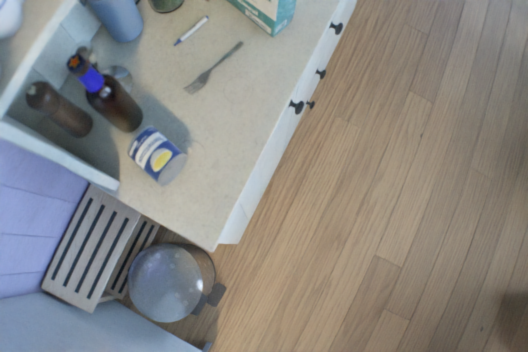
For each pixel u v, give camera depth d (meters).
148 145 0.589
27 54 0.356
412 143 1.568
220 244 1.491
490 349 1.392
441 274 1.460
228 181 0.646
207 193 0.643
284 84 0.680
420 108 1.599
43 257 0.934
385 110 1.597
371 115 1.592
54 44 0.606
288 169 1.548
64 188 0.905
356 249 1.484
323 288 1.457
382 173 1.543
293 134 1.576
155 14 0.712
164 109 0.672
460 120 1.589
